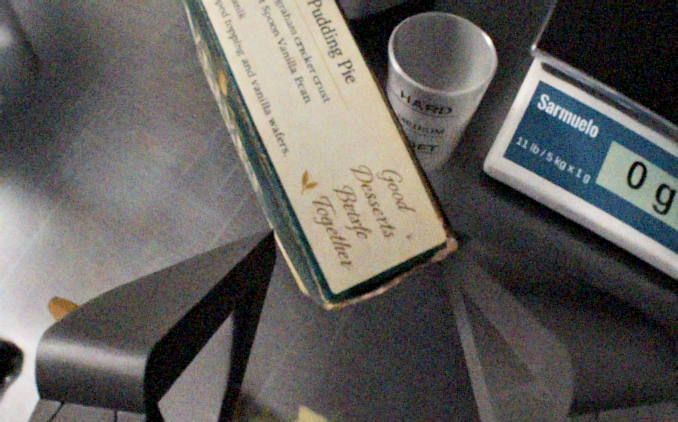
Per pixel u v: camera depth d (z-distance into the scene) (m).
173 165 0.313
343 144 0.122
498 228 0.301
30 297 0.276
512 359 0.112
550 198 0.288
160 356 0.075
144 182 0.308
